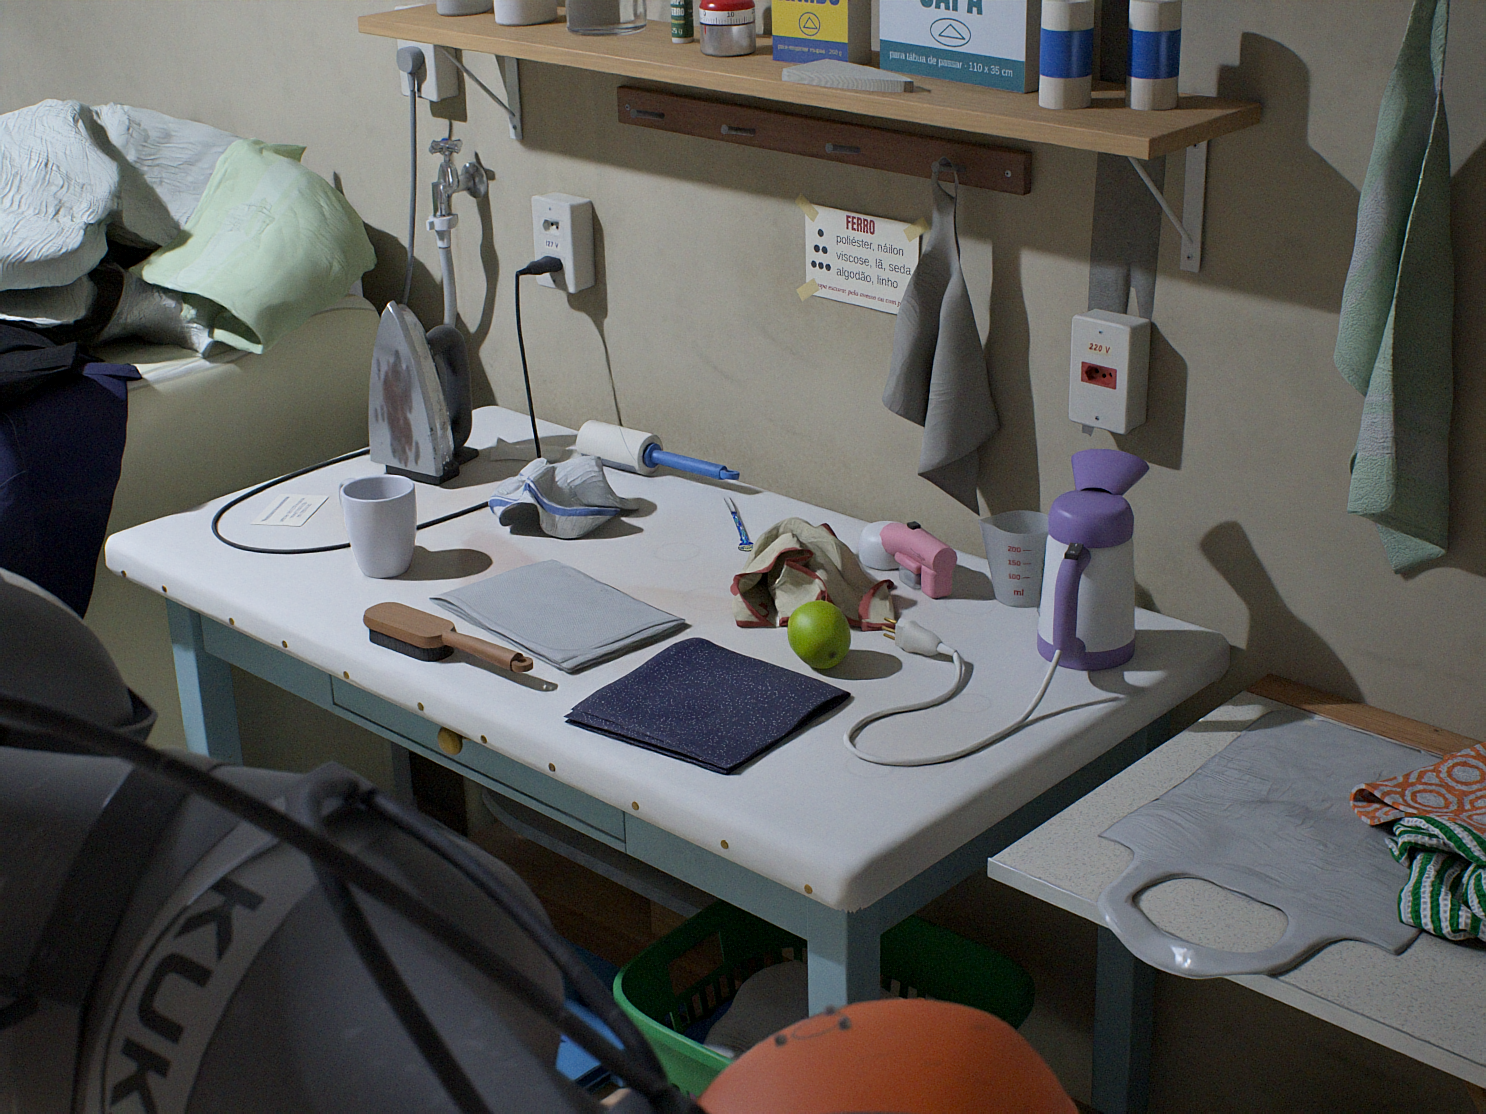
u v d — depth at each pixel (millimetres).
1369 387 2017
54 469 2709
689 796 2042
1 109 3794
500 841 3170
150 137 2938
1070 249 2344
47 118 2817
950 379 2419
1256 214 2176
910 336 2426
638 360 2868
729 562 2537
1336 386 2173
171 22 3358
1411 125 1972
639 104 2692
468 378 2836
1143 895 1938
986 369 2438
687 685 2227
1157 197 2158
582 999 2772
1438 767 2082
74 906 594
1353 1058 2418
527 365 3030
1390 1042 1754
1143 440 2355
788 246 2622
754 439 2766
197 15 3306
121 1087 586
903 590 2453
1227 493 2302
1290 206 2147
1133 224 2273
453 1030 549
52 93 3662
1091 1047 2692
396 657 2327
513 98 2865
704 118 2624
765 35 2532
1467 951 1845
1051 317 2389
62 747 718
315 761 3148
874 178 2498
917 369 2442
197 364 2853
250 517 2702
